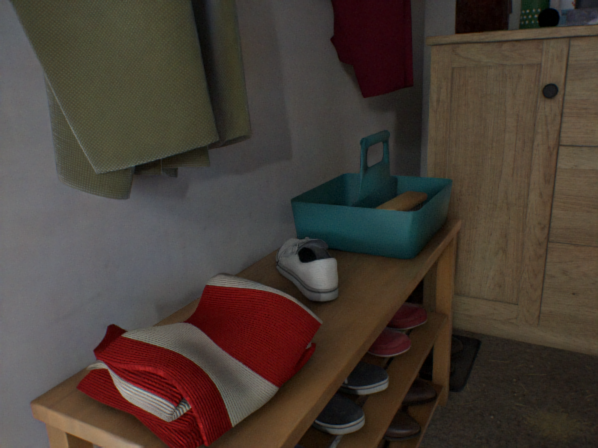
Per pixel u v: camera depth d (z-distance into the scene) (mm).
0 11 508
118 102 506
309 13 1052
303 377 573
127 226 684
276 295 608
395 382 923
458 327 1586
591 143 1245
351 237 934
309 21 1055
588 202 1285
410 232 878
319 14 1090
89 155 526
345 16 1080
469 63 1322
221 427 478
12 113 530
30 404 554
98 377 557
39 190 566
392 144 1604
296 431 499
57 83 506
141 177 696
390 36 1093
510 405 1230
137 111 508
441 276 1141
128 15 483
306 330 588
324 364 596
